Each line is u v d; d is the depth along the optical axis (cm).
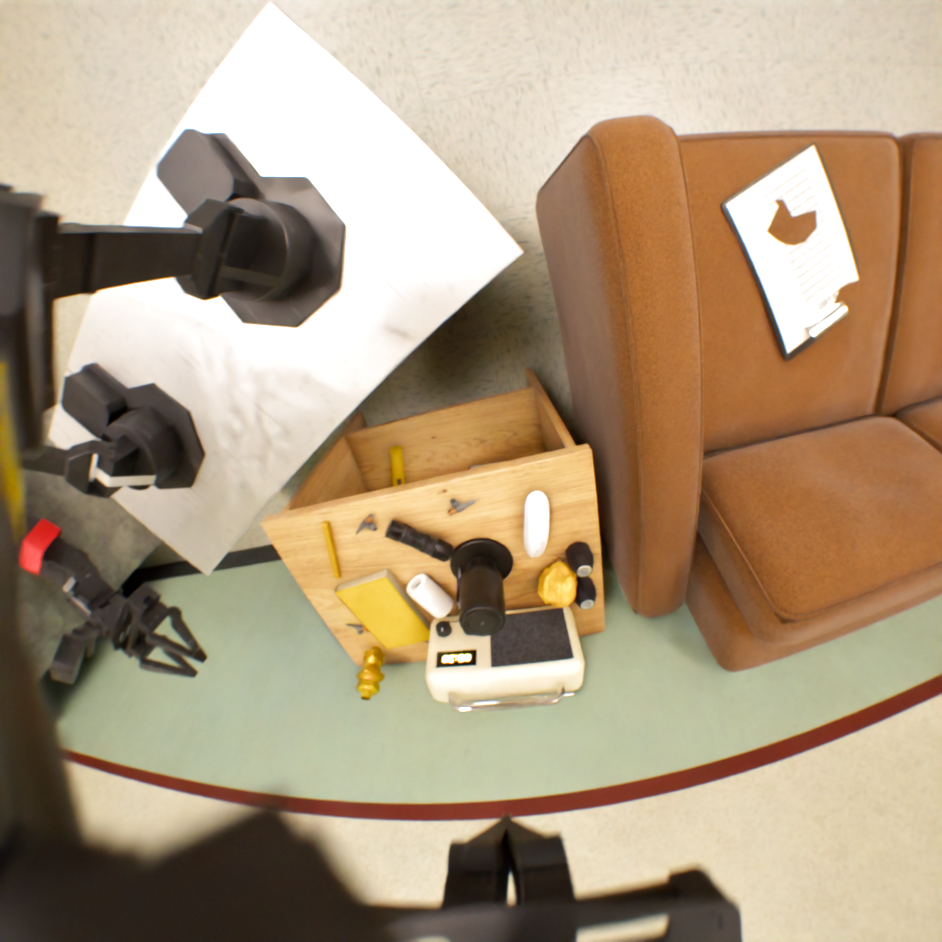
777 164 41.6
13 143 62.9
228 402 55.1
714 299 53.6
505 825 15.8
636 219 35.9
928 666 40.2
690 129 69.0
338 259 44.2
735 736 46.9
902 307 51.1
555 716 60.5
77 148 67.2
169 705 79.1
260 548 138.6
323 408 55.7
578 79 65.5
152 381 53.1
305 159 38.2
